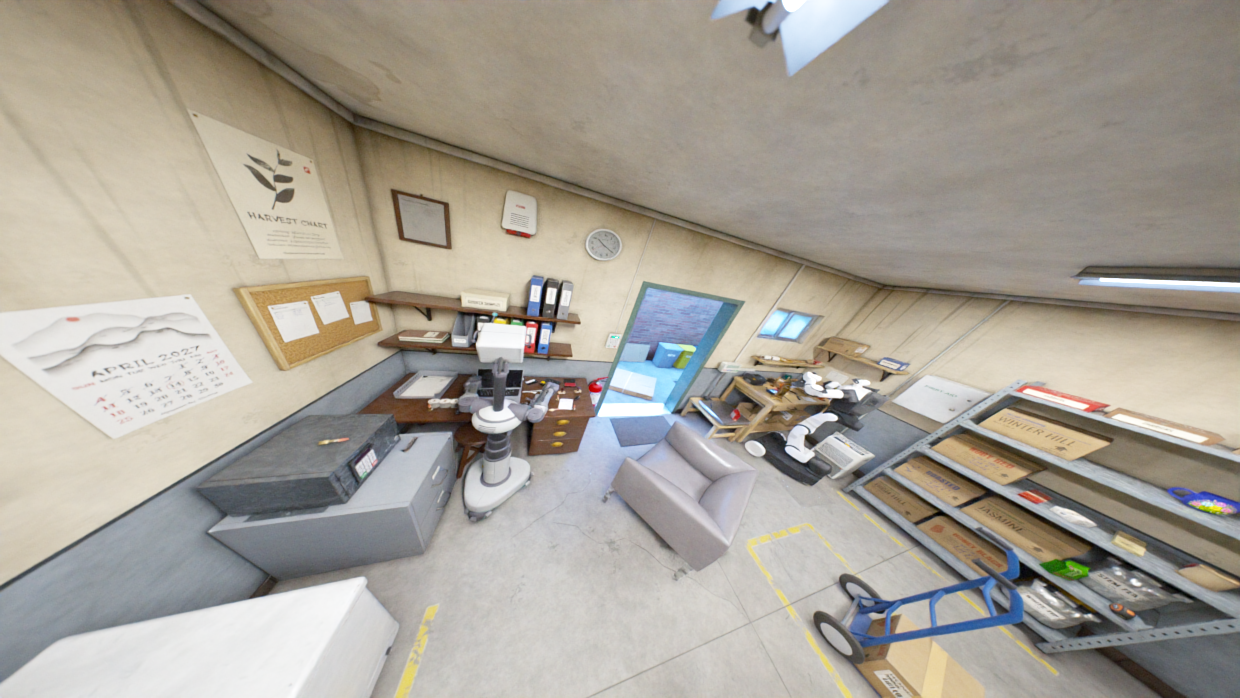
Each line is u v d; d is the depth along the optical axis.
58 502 0.511
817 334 2.793
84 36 0.461
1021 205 0.704
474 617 1.046
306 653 0.529
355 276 1.186
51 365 0.479
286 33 0.618
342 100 0.918
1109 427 1.464
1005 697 1.134
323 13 0.532
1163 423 1.190
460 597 1.096
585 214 1.467
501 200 1.324
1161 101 0.372
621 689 0.941
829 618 1.191
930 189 0.717
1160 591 1.186
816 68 0.431
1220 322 1.260
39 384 0.471
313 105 0.876
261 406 0.866
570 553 1.346
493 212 1.347
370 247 1.252
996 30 0.329
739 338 2.494
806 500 2.066
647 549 1.444
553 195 1.370
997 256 1.127
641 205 1.481
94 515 0.557
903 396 2.202
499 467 1.364
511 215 1.331
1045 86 0.385
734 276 2.015
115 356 0.550
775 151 0.689
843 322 2.781
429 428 2.006
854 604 1.311
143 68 0.528
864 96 0.465
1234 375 1.220
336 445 0.914
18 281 0.438
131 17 0.504
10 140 0.414
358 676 0.714
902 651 1.080
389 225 1.269
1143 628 1.171
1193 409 1.285
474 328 1.607
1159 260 0.857
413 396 1.529
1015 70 0.371
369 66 0.682
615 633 1.083
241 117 0.694
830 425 2.816
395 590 1.077
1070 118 0.427
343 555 1.038
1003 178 0.609
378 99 0.855
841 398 1.946
